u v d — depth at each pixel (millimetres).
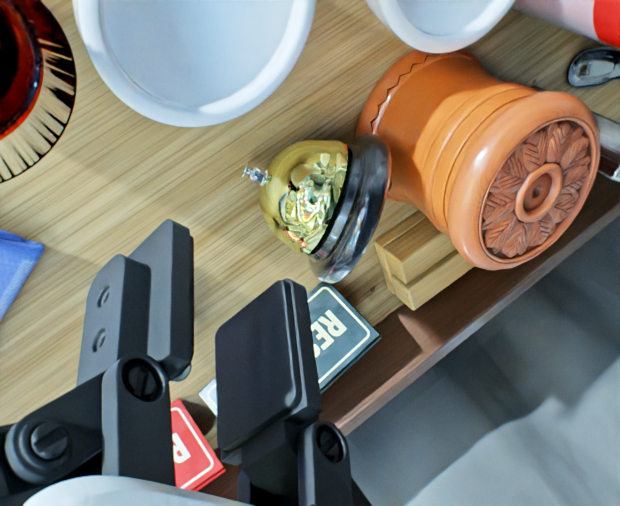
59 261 362
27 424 123
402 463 2142
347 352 456
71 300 377
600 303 2301
